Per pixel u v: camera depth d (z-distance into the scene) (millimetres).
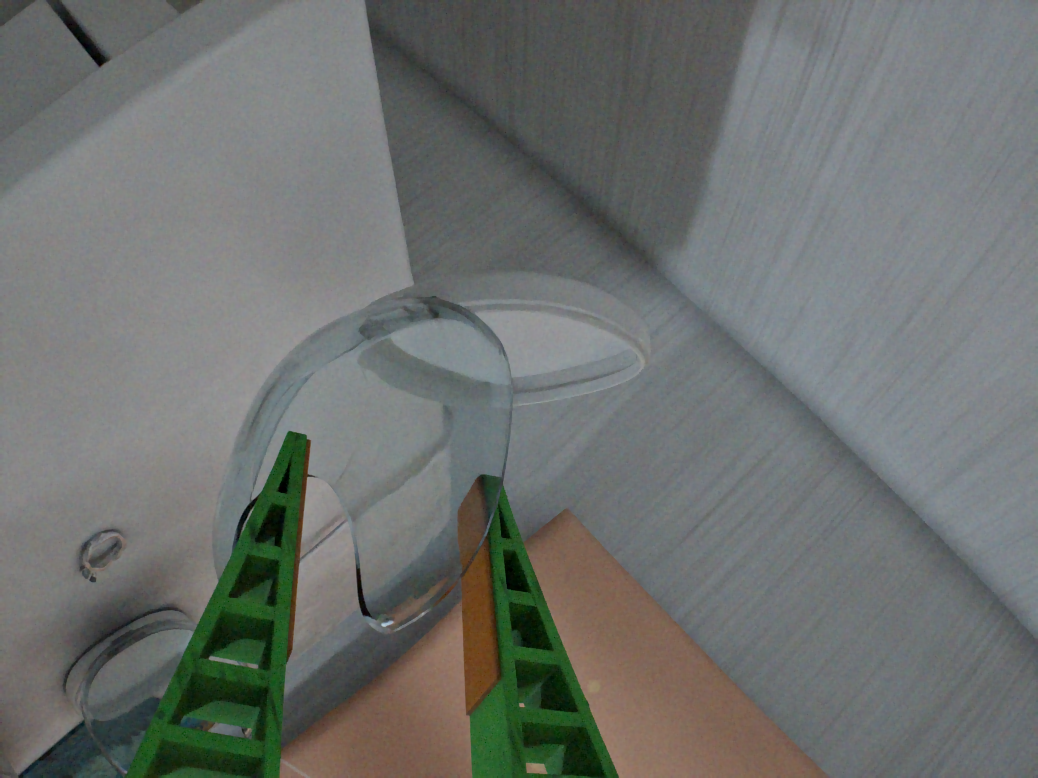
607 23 763
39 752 428
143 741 114
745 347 950
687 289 969
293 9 217
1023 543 746
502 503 182
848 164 645
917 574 849
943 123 540
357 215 311
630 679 731
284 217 281
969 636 819
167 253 251
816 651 818
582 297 225
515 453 903
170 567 398
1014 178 517
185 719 569
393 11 1069
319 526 502
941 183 578
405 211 1025
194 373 305
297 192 276
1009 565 785
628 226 981
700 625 830
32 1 819
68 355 247
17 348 227
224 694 132
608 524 872
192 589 434
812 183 694
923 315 684
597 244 1008
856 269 719
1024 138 488
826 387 871
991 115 500
